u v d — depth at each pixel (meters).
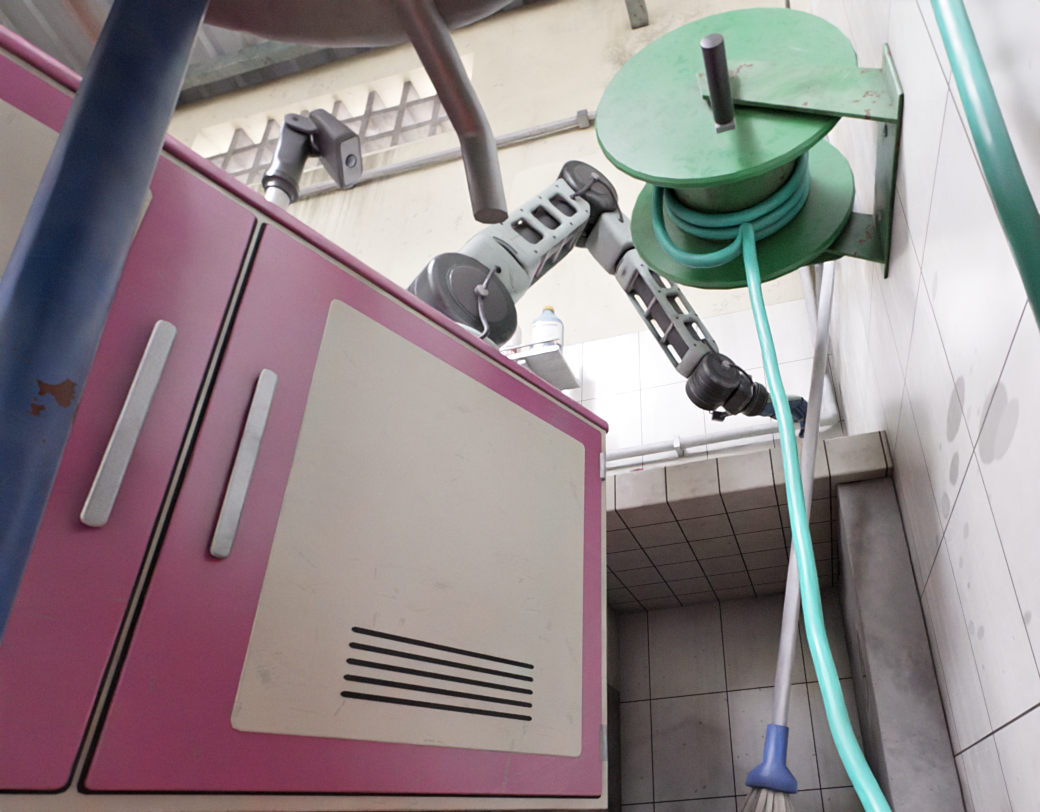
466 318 0.775
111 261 0.203
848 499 1.123
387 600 0.446
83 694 0.305
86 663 0.309
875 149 0.875
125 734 0.313
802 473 0.997
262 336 0.430
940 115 0.577
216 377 0.399
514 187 2.589
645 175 0.785
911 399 0.878
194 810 0.329
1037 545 0.492
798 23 0.846
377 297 0.518
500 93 2.894
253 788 0.350
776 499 1.181
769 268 0.901
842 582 1.374
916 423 0.869
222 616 0.362
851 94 0.745
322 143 1.080
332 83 3.245
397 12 0.266
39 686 0.294
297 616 0.394
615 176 2.487
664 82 0.853
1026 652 0.552
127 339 0.364
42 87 0.367
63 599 0.310
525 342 2.217
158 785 0.318
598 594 0.634
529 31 3.061
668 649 1.651
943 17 0.388
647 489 1.180
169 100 0.228
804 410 1.196
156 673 0.330
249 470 0.390
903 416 0.953
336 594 0.418
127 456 0.341
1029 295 0.305
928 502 0.865
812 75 0.774
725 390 1.095
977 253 0.532
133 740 0.315
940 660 0.935
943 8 0.390
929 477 0.837
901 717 0.961
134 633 0.328
